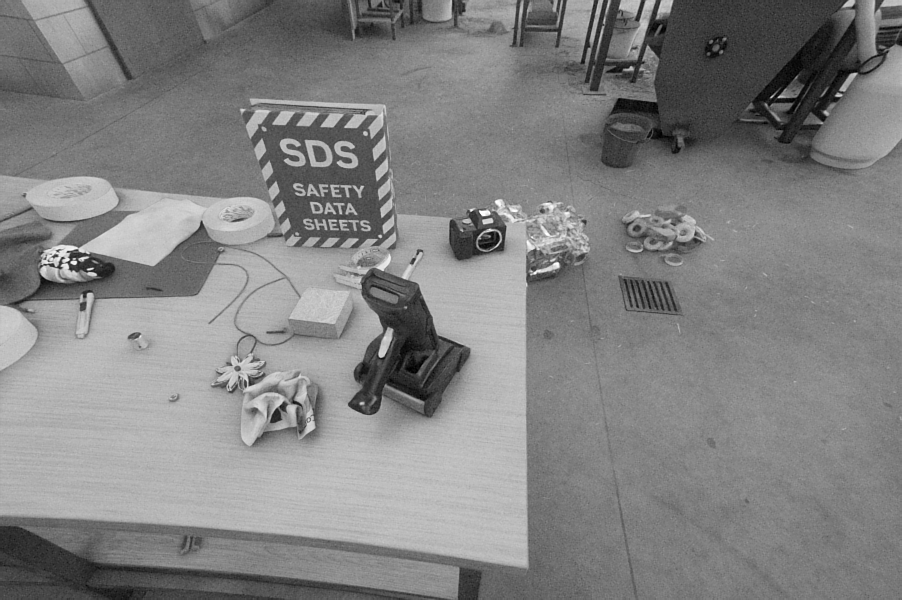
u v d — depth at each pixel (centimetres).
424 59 478.7
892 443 163.9
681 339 196.2
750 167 306.4
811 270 229.8
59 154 309.1
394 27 562.8
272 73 438.0
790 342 195.7
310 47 499.3
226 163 308.7
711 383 179.7
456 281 95.6
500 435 69.3
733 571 133.7
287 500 62.3
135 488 64.0
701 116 310.4
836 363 188.1
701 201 276.8
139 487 64.1
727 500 147.5
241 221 104.3
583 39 527.3
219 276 96.2
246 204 109.5
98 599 122.9
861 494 150.9
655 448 159.3
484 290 93.6
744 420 168.2
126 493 63.6
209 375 77.5
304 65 457.3
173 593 129.1
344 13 507.0
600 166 310.9
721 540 139.1
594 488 148.7
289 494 62.9
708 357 189.1
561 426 164.7
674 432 163.9
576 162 315.3
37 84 369.0
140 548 117.1
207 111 369.5
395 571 112.0
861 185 286.6
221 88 405.9
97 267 92.2
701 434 163.6
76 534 120.1
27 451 68.4
